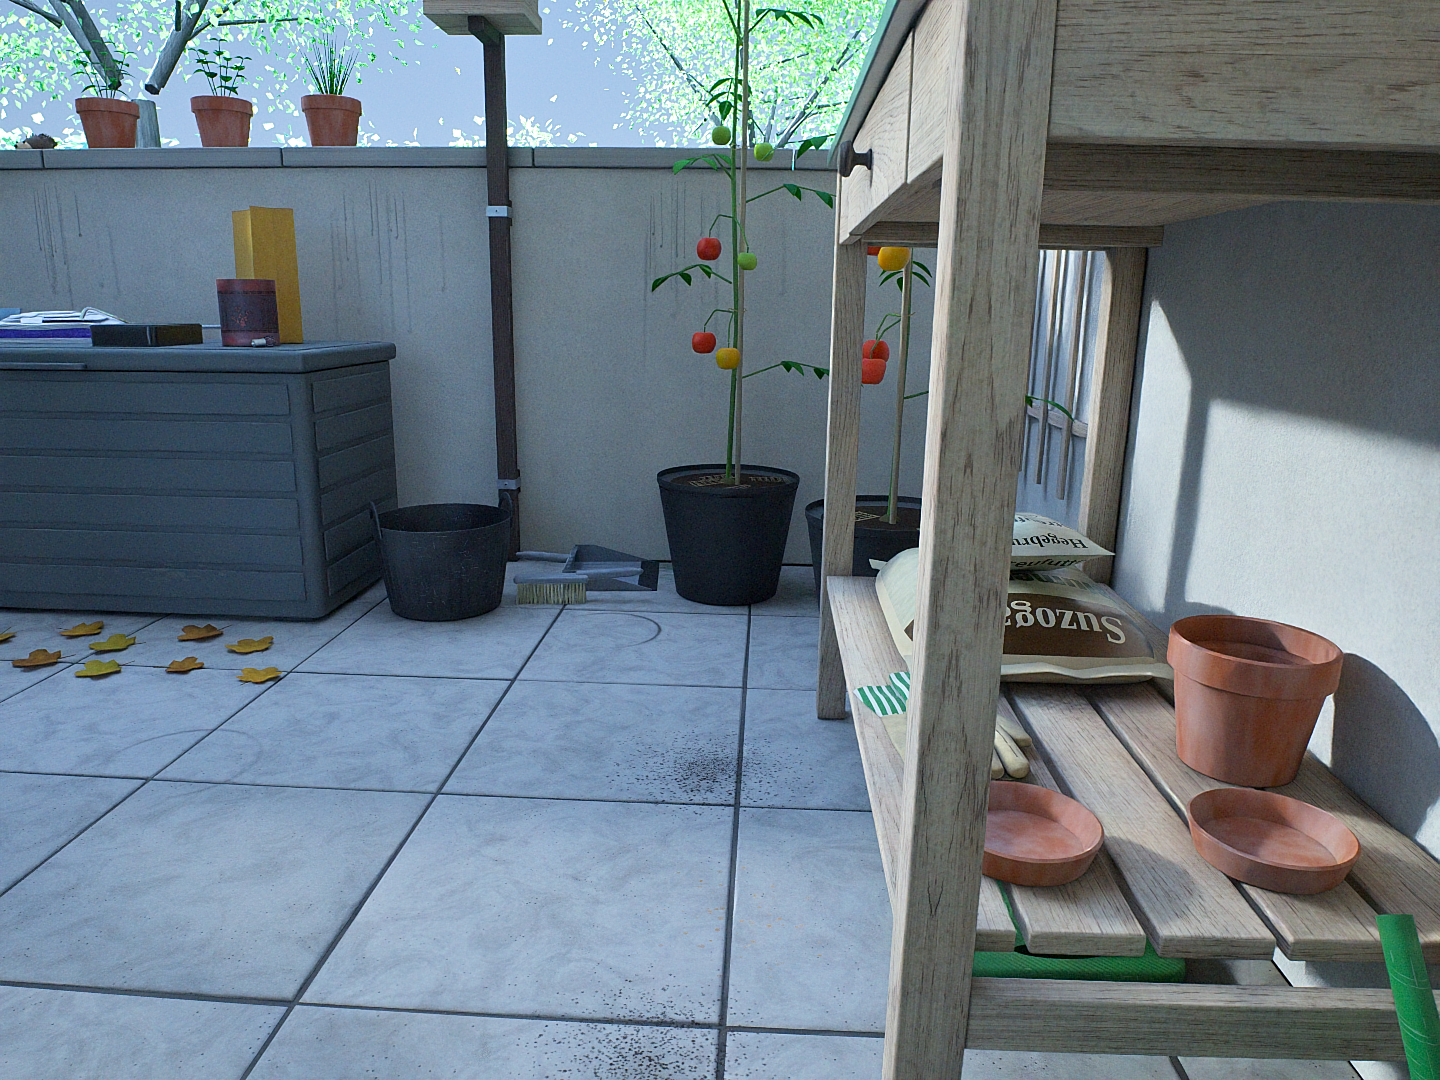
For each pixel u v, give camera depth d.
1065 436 1.658
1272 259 1.014
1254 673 0.795
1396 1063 0.774
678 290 2.314
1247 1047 0.602
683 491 2.042
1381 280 0.828
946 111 0.517
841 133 1.116
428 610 1.962
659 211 2.273
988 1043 0.610
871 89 0.881
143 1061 0.818
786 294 2.304
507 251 2.261
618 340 2.349
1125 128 0.480
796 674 1.728
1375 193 0.657
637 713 1.552
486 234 2.305
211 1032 0.855
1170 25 0.468
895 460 1.751
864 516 1.840
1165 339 1.291
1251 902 0.684
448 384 2.394
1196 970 0.957
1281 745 0.816
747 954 0.976
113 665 1.697
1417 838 0.762
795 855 1.156
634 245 2.294
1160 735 0.937
